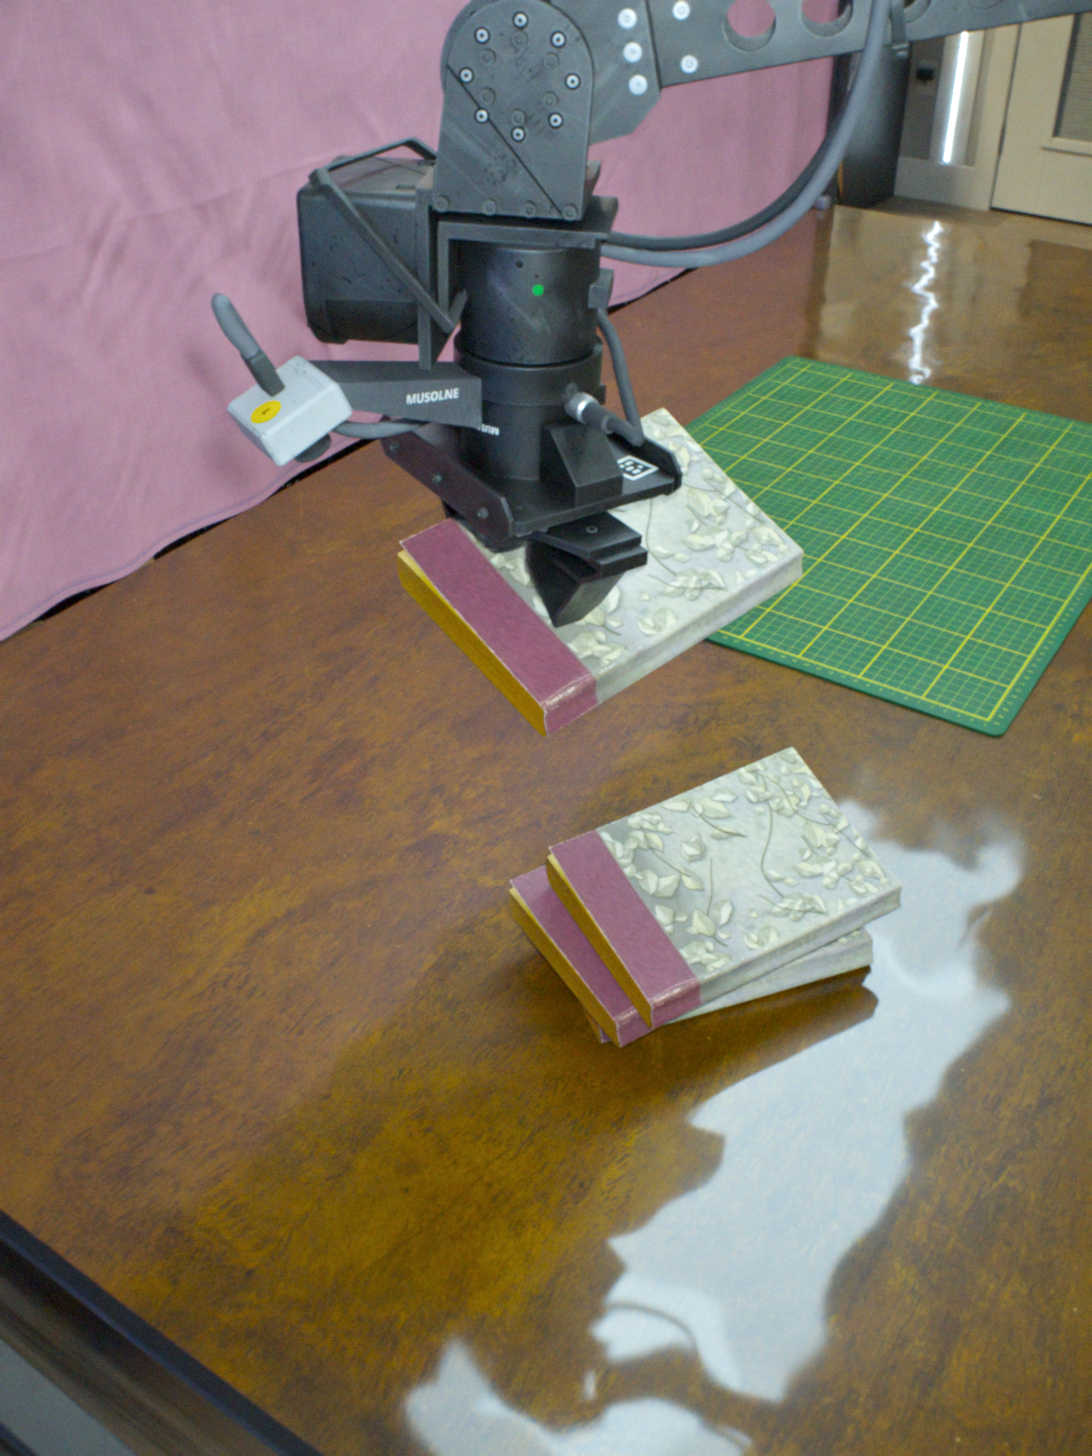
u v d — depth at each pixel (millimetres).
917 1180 642
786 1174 646
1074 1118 671
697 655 1022
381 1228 623
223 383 1149
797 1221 625
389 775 903
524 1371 566
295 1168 650
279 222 1155
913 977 751
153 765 913
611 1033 690
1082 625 1057
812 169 496
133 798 884
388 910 797
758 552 643
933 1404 552
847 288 1740
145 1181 643
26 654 1028
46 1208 630
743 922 707
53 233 957
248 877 821
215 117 1046
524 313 518
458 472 548
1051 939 774
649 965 683
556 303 518
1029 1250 610
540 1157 655
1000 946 770
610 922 698
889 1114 675
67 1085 690
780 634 1041
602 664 591
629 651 597
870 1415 548
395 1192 639
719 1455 536
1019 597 1087
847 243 1908
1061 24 4294
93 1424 1035
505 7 446
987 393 1449
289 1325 583
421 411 528
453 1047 712
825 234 1945
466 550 610
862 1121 671
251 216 1122
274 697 979
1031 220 4640
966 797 882
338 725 950
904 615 1064
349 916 793
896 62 4513
